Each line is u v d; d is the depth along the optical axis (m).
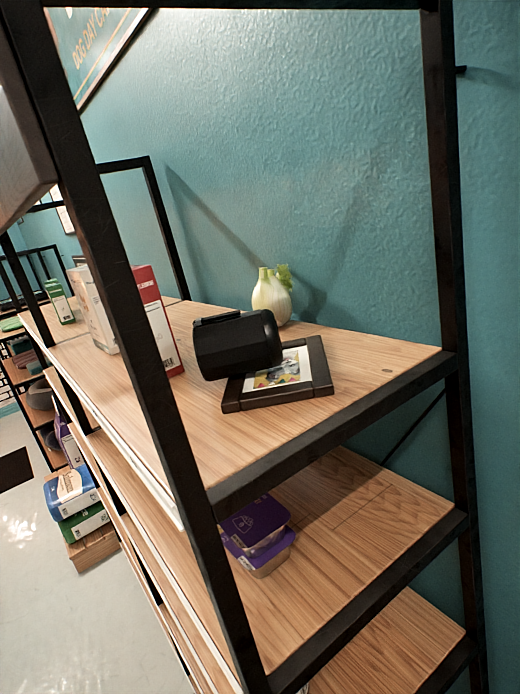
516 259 0.521
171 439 0.362
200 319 0.600
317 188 0.748
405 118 0.568
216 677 0.830
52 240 3.237
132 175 1.429
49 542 2.720
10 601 2.340
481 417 0.650
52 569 2.492
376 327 0.758
